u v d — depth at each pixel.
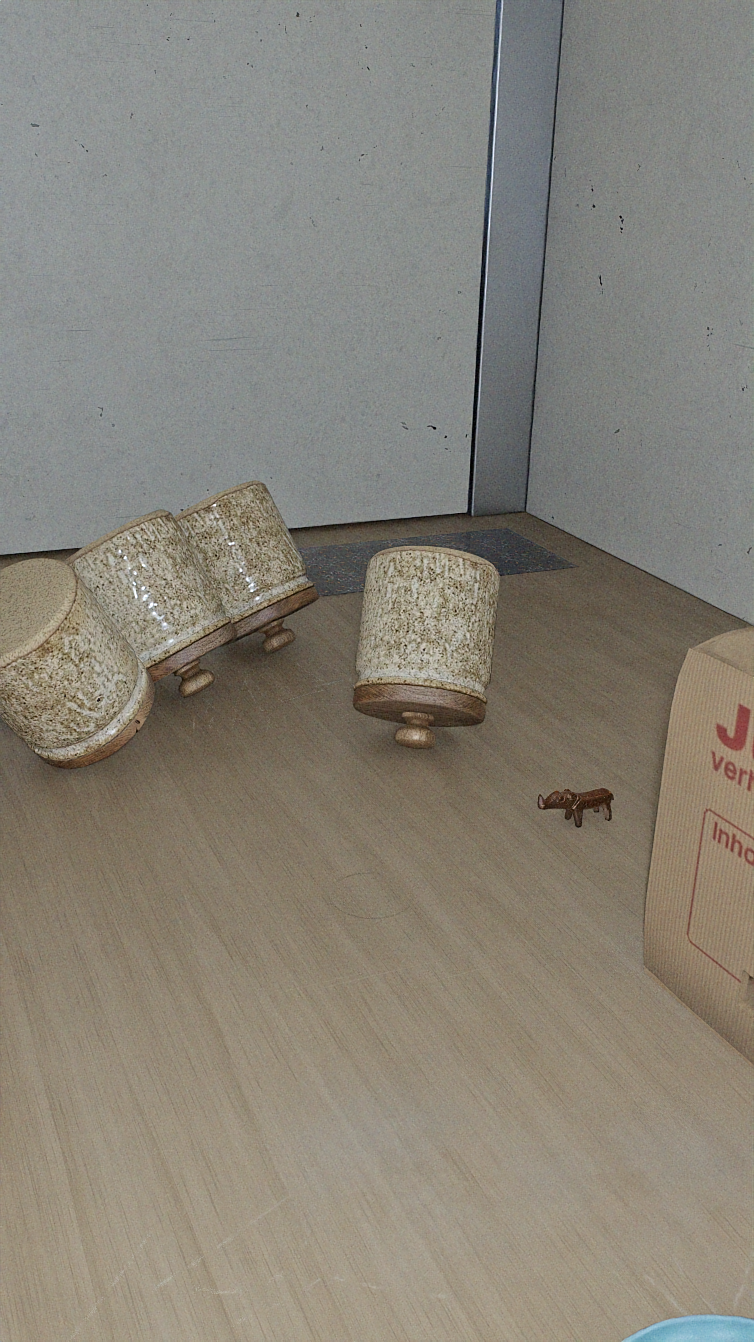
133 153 1.525
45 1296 0.592
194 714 1.208
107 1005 0.794
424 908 0.906
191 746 1.143
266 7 1.525
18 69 1.442
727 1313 0.593
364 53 1.591
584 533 1.789
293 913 0.896
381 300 1.721
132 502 1.684
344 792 1.068
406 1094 0.726
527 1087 0.734
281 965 0.838
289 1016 0.789
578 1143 0.693
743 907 0.736
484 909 0.907
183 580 1.182
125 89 1.495
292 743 1.154
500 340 1.812
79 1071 0.737
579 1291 0.603
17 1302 0.588
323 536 1.784
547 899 0.922
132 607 1.165
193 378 1.655
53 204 1.510
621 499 1.694
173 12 1.486
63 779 1.076
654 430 1.607
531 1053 0.762
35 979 0.817
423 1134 0.697
